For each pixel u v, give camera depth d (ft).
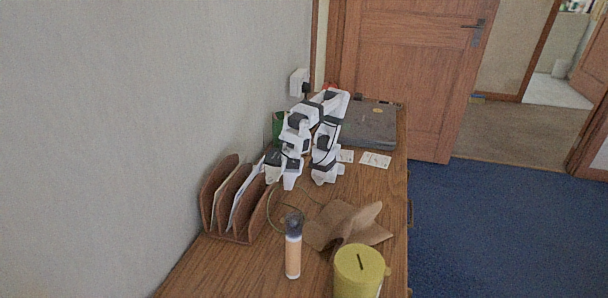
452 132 7.883
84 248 1.427
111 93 1.431
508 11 11.085
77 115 1.287
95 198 1.440
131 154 1.610
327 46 7.821
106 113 1.422
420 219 6.587
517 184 7.768
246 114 2.910
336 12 7.336
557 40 15.219
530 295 5.148
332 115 2.676
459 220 6.602
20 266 1.166
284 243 2.304
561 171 8.312
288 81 3.990
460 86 7.314
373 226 2.477
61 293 1.350
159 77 1.716
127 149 1.579
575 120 11.182
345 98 2.557
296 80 3.782
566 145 9.574
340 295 1.830
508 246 6.035
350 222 2.176
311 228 2.385
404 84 7.653
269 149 3.427
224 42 2.318
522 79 12.017
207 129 2.289
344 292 1.792
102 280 1.561
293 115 2.267
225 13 2.264
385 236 2.364
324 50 8.118
